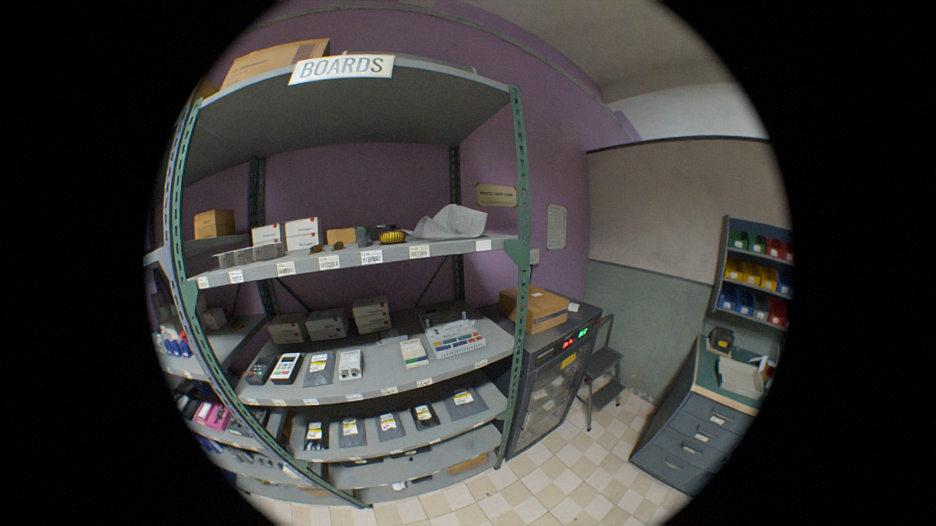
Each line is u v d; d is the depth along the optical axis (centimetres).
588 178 130.9
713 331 45.5
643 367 95.8
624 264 115.1
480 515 42.3
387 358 46.4
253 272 20.0
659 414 60.3
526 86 89.4
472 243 39.7
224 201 32.8
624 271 115.5
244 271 18.9
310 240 48.3
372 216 68.7
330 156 55.4
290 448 25.0
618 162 103.5
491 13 62.8
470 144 81.5
